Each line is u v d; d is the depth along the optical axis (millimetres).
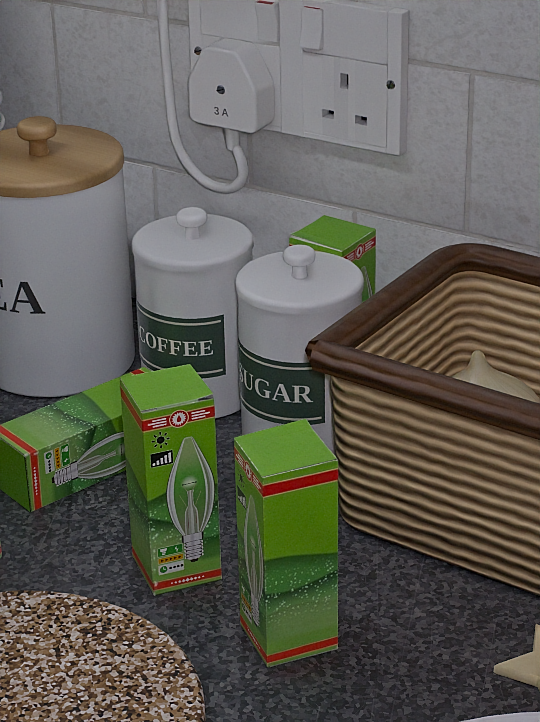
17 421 926
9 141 1015
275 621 778
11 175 966
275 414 930
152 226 988
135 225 1114
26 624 807
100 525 900
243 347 930
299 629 786
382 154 986
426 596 837
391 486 855
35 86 1109
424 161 972
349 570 858
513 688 773
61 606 820
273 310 898
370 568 860
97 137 1017
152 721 743
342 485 879
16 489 916
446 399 799
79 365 1015
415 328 917
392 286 893
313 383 918
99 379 1027
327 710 762
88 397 948
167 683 766
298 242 963
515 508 813
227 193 1033
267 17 973
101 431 924
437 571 856
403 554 870
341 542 881
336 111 979
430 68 944
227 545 881
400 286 896
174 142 1036
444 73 940
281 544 759
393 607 830
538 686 770
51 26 1081
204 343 969
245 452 756
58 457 910
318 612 786
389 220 1004
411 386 809
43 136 981
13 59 1109
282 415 929
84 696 759
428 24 932
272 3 966
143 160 1087
